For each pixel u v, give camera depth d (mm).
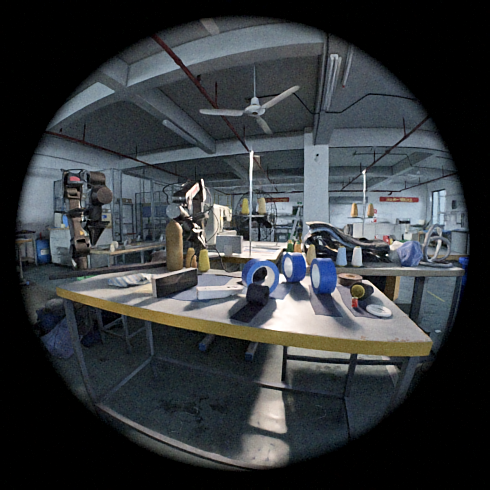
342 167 8366
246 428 851
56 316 1478
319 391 870
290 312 515
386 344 362
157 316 516
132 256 5641
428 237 977
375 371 1186
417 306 1596
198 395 1055
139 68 2527
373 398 963
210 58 2217
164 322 511
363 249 1179
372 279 1512
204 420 891
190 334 1711
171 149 6294
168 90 3400
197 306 551
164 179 9624
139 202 8130
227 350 1495
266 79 3159
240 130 5233
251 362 1357
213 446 747
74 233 779
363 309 513
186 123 4302
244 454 709
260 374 1236
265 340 435
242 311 517
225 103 3931
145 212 7180
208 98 2850
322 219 5042
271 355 1433
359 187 11572
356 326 431
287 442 764
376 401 936
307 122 4681
